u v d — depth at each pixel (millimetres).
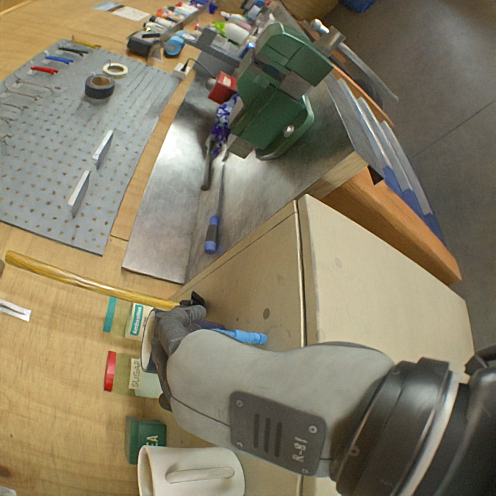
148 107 909
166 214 763
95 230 618
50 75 684
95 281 323
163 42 1163
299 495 131
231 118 427
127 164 754
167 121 961
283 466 75
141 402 522
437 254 539
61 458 342
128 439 360
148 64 1063
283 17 771
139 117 861
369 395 65
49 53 710
